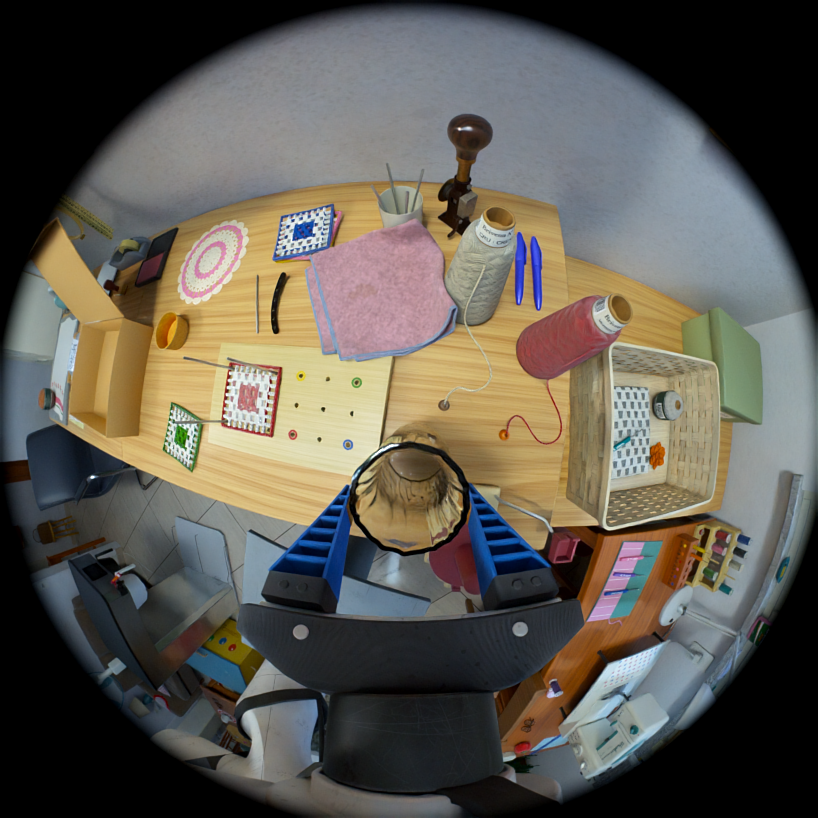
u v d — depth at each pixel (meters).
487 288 0.238
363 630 0.069
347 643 0.064
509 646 0.061
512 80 0.125
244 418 0.328
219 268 0.351
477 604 1.223
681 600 0.423
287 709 0.168
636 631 0.451
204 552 1.261
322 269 0.335
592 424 0.380
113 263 0.326
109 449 0.368
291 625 0.067
